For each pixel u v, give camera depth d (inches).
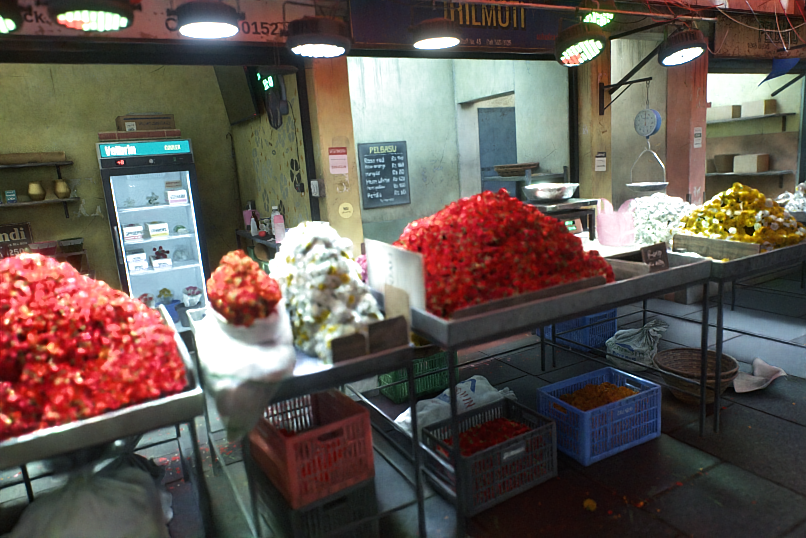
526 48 155.38
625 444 112.07
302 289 88.61
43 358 74.35
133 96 194.50
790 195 192.83
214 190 211.67
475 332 82.55
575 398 115.87
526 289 88.36
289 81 144.33
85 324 79.25
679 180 202.53
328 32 92.11
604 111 174.61
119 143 171.59
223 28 87.51
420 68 224.66
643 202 148.56
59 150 186.23
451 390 82.18
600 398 114.48
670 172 205.20
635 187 160.91
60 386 72.91
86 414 69.95
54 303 79.24
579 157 179.15
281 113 118.31
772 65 203.57
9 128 178.96
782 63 201.66
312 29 92.11
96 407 70.82
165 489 102.59
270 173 173.83
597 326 168.54
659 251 114.17
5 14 72.90
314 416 105.88
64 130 186.15
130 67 192.88
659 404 114.94
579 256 99.31
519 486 100.57
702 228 129.79
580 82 173.92
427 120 229.40
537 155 195.95
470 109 237.32
